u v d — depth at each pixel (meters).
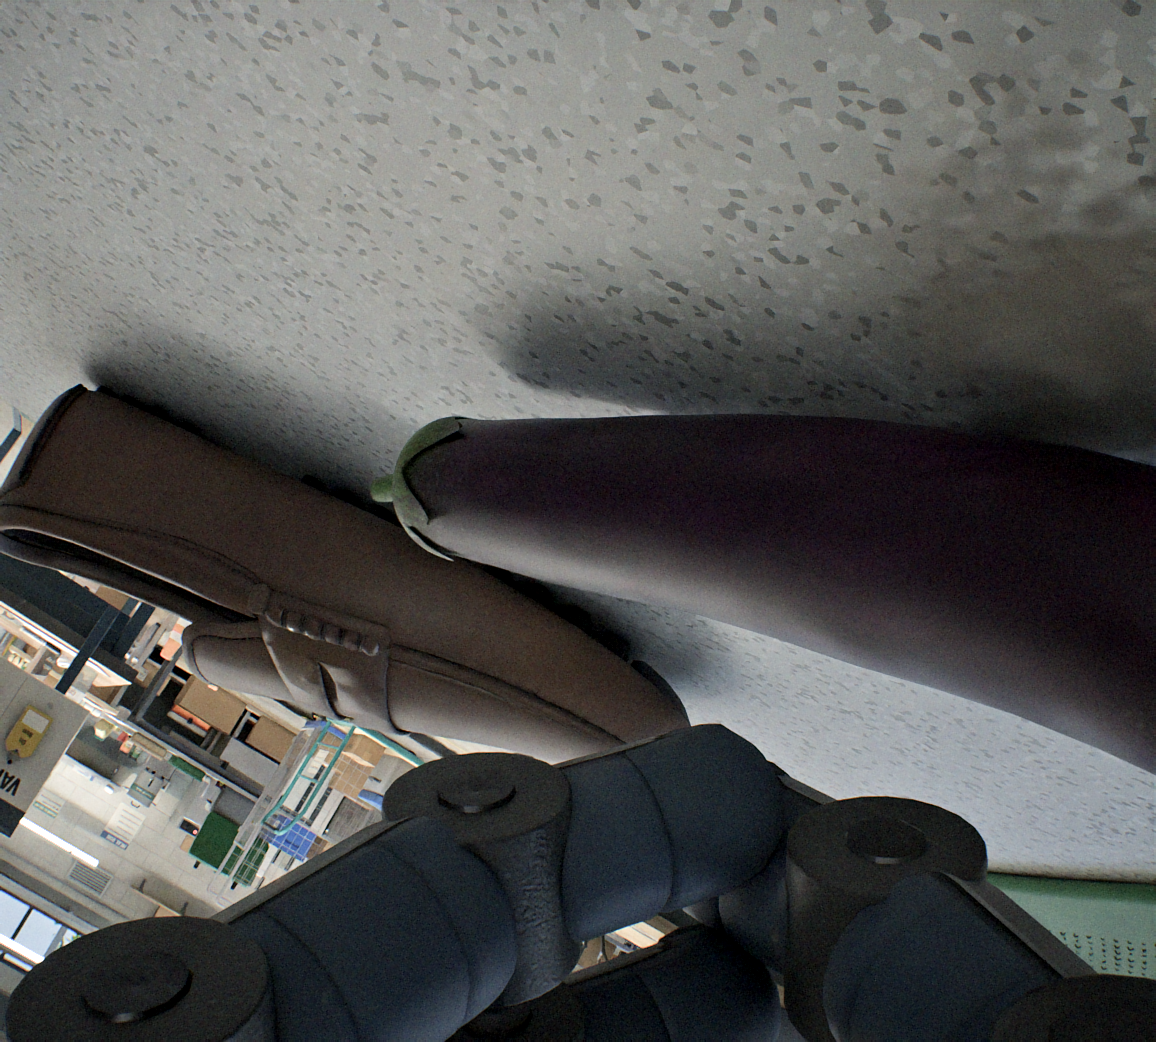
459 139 0.210
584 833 0.103
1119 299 0.162
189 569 0.419
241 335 0.351
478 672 0.398
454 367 0.296
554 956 0.102
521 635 0.394
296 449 0.423
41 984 0.078
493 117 0.200
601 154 0.194
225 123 0.246
